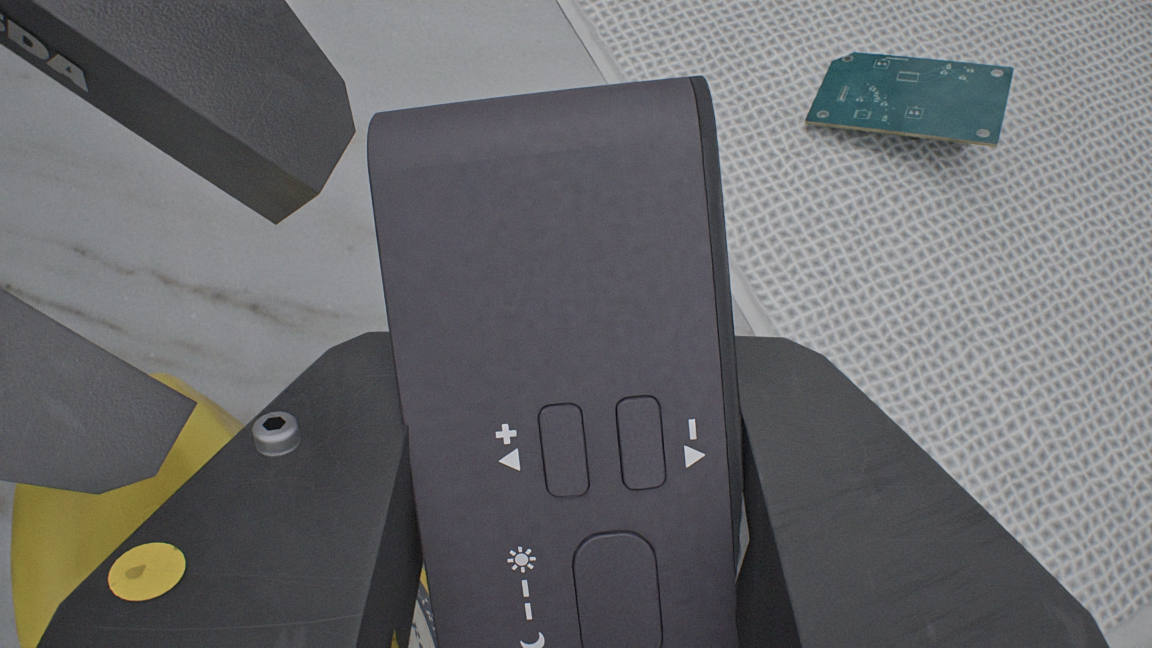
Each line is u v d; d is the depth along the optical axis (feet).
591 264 0.362
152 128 0.379
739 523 0.376
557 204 0.358
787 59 1.335
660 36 1.355
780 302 1.177
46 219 1.265
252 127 0.348
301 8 1.408
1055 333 1.150
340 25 1.390
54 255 1.240
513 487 0.377
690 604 0.383
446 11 1.395
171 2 0.333
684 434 0.371
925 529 0.321
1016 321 1.158
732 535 0.379
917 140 1.274
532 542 0.381
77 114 1.341
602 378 0.369
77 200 1.276
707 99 0.354
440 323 0.367
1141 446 1.083
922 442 1.097
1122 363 1.130
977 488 1.071
